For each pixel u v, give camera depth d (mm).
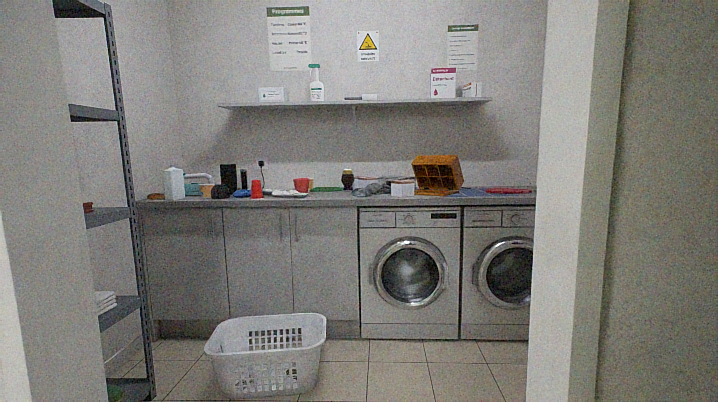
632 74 553
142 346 2260
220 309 2282
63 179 742
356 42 2553
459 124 2608
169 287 2274
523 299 2185
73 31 1801
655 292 603
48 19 716
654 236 589
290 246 2199
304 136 2670
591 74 548
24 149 664
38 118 691
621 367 625
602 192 574
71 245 759
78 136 1816
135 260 1722
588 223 582
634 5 538
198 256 2234
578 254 591
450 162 2196
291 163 2705
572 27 601
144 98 2316
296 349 1716
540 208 723
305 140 2674
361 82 2593
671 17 539
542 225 715
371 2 2509
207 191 2260
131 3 2215
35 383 683
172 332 2392
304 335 2081
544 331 713
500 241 2140
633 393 631
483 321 2247
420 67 2560
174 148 2637
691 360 618
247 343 2052
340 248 2187
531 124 2586
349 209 2147
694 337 611
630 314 610
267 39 2576
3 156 629
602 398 635
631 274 600
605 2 532
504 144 2615
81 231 783
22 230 659
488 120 2595
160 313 2304
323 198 2152
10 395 677
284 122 2660
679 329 610
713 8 535
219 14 2565
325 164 2695
